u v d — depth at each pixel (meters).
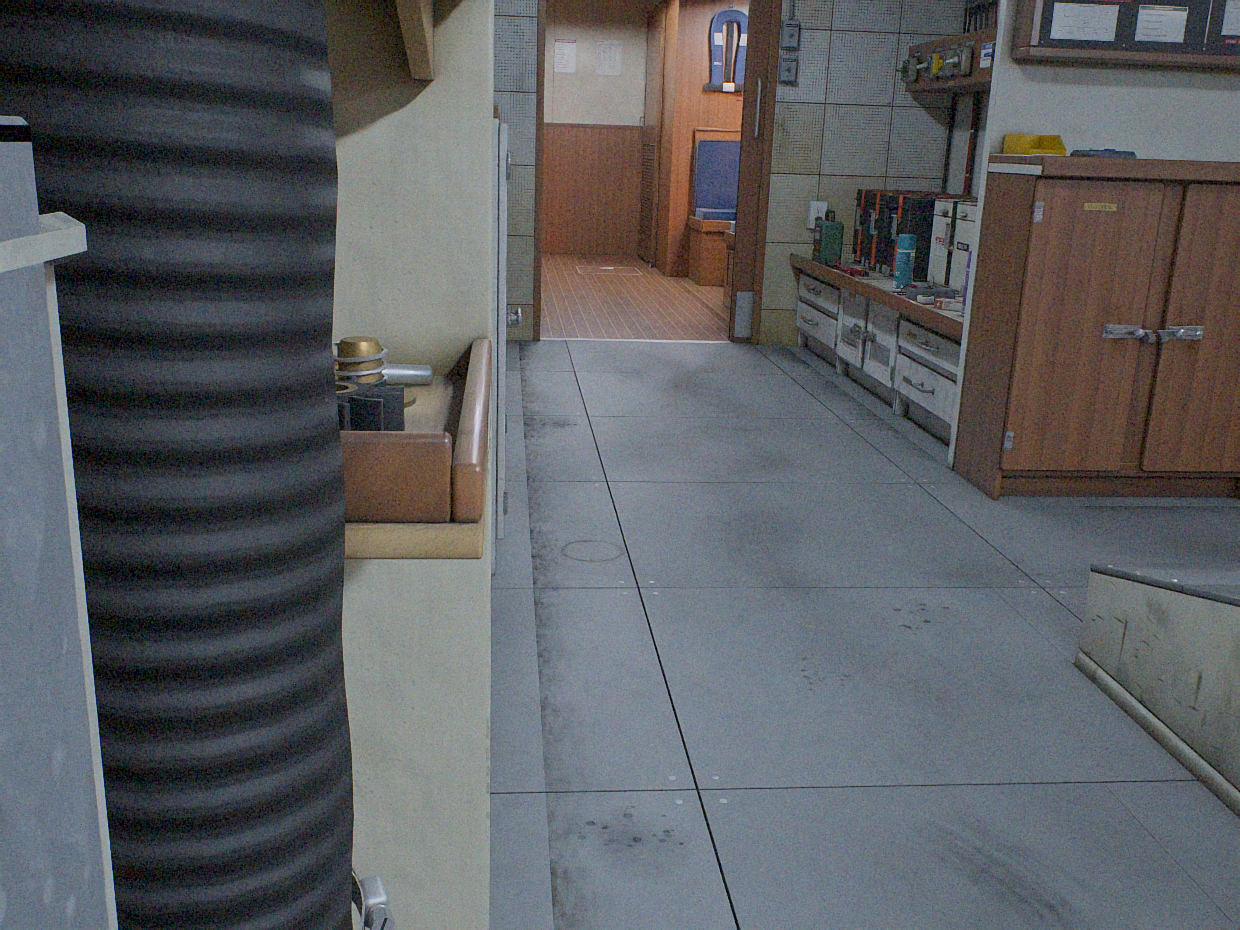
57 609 0.153
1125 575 1.928
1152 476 3.131
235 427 0.319
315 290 0.335
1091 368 2.970
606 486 3.074
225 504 0.321
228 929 0.354
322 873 0.378
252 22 0.298
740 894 1.415
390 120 0.675
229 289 0.309
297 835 0.363
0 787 0.136
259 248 0.311
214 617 0.328
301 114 0.315
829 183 5.186
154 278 0.298
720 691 1.940
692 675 1.995
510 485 3.054
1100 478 3.119
